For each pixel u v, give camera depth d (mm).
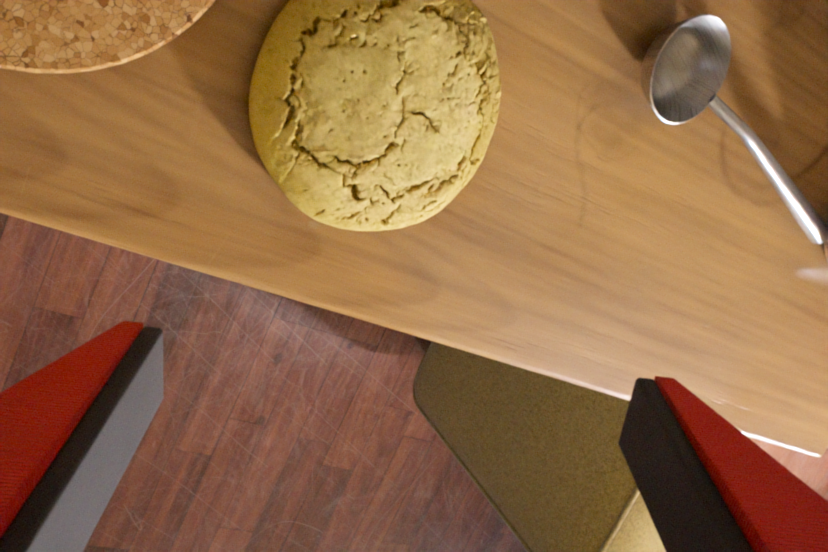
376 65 204
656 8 246
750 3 259
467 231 251
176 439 1216
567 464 834
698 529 63
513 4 227
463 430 1003
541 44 235
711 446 69
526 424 901
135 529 1250
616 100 254
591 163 259
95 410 64
